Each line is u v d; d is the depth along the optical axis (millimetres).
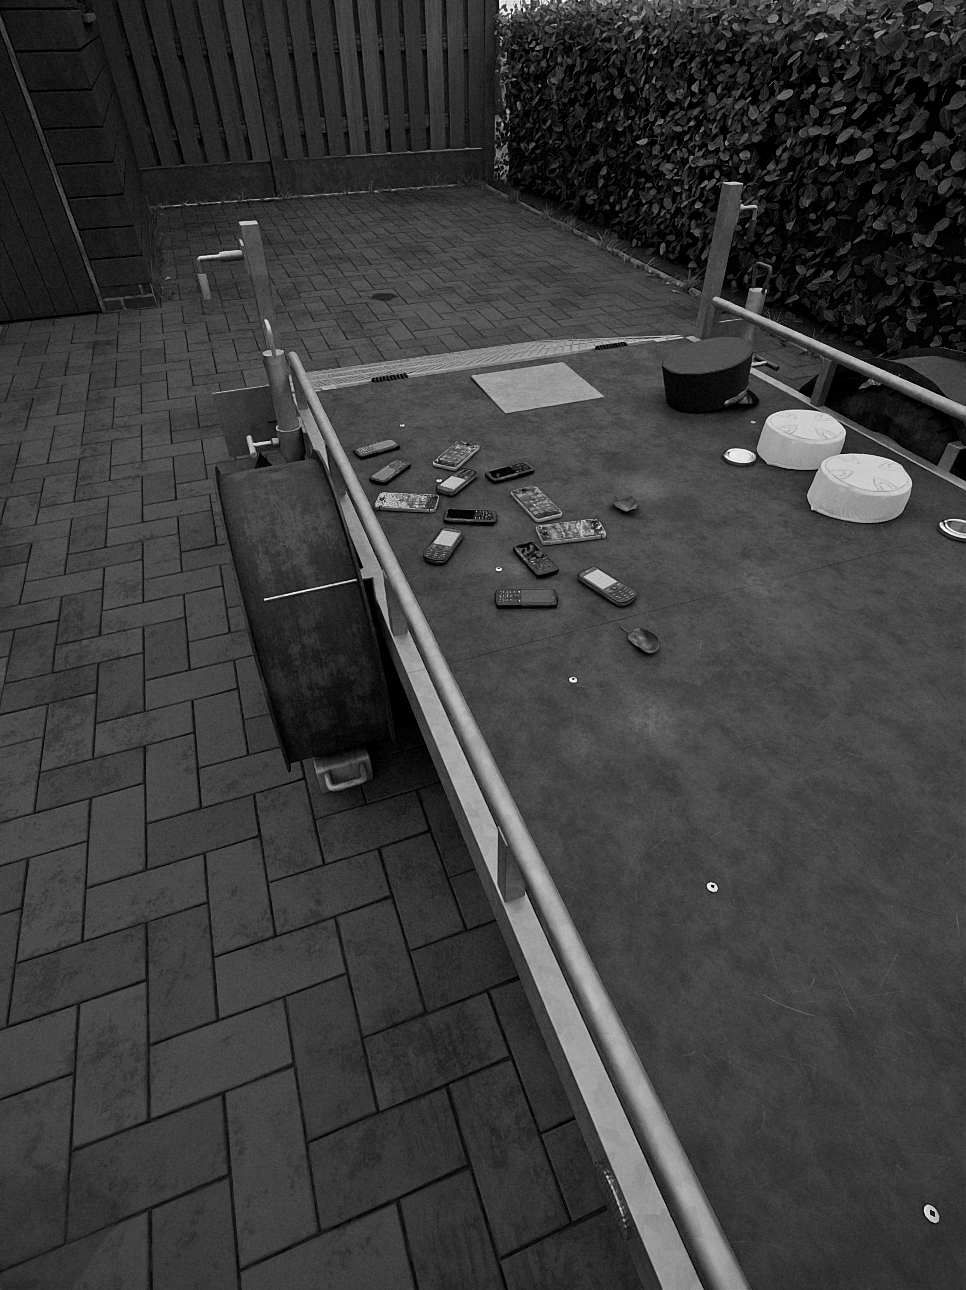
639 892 750
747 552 1238
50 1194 926
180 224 5087
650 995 669
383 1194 924
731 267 3860
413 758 1460
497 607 1127
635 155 4424
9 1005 1106
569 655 1038
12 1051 1052
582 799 842
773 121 3356
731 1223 540
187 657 1693
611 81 4473
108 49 4871
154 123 5210
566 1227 902
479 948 1165
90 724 1534
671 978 681
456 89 5724
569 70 4877
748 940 708
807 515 1330
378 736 1207
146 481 2320
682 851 787
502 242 4665
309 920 1201
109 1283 860
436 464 1492
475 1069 1034
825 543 1256
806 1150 575
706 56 3606
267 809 1369
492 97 5837
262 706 1572
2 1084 1020
